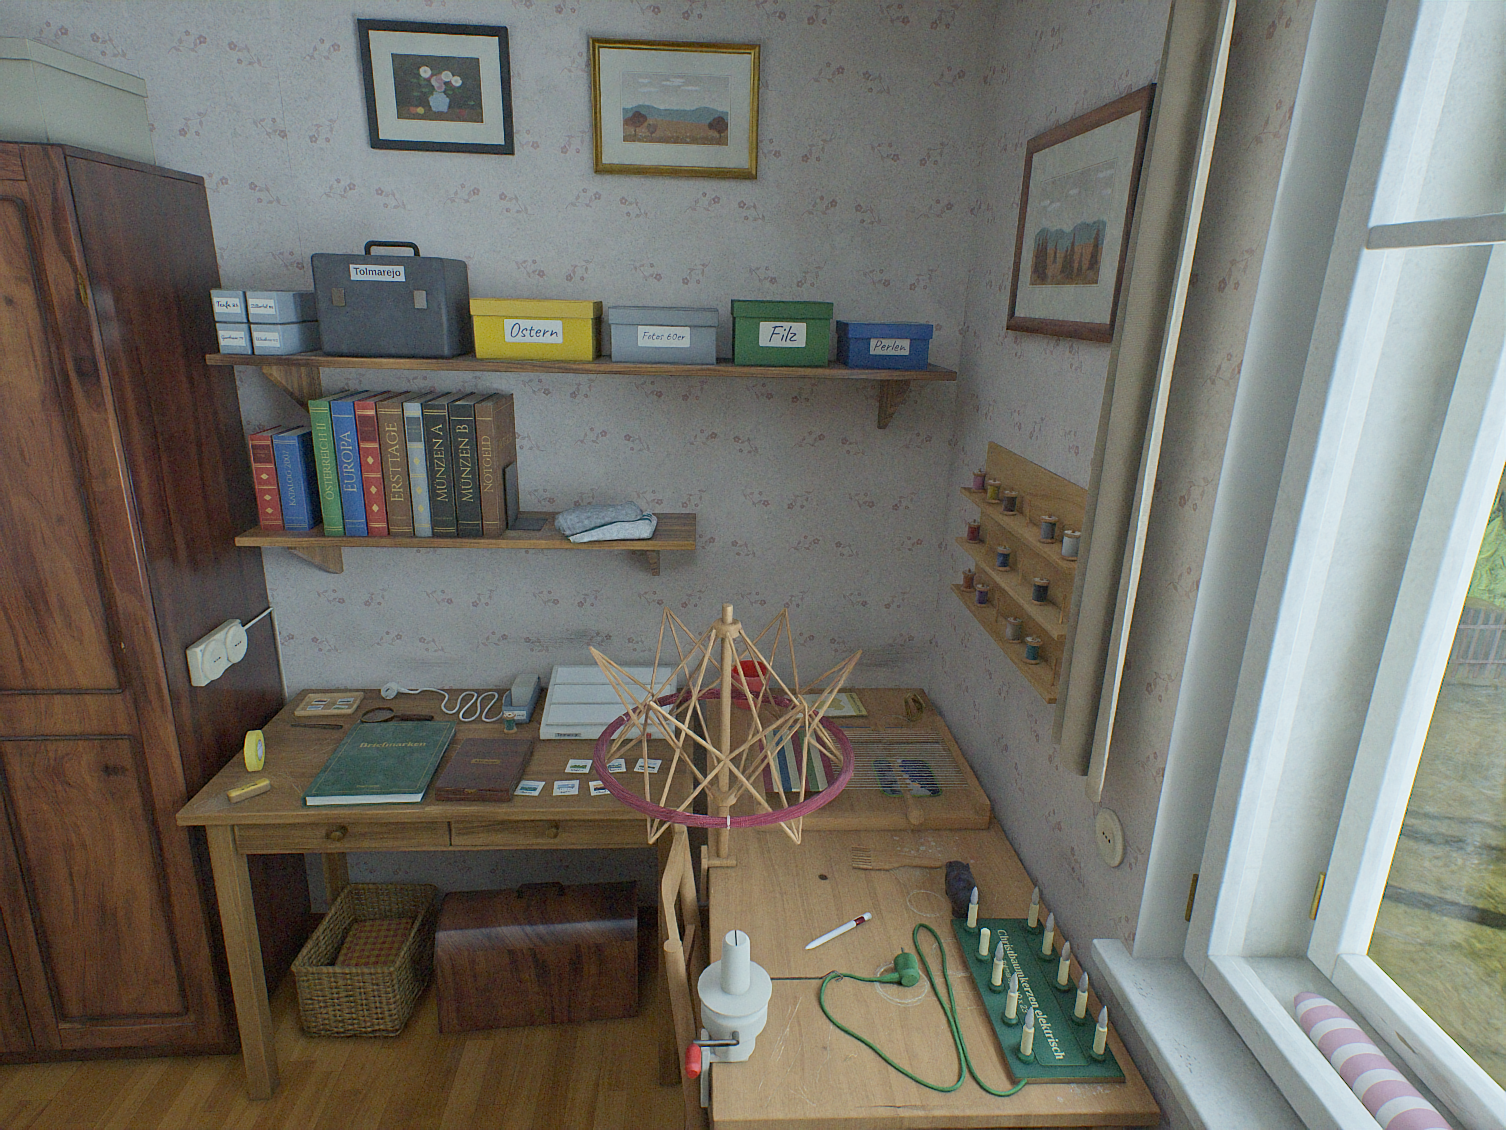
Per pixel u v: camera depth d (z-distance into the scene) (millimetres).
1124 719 1266
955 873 1479
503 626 2216
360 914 2349
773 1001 1280
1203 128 944
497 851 2409
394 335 1777
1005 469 1727
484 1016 2124
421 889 2326
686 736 2024
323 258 1729
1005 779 1746
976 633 1931
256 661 2090
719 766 1348
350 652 2216
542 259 1963
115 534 1637
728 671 1470
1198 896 1161
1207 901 1141
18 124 1502
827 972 1337
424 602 2187
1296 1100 979
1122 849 1262
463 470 1855
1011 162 1749
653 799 1772
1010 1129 1182
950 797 1807
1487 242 758
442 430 1829
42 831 1814
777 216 1961
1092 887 1366
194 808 1714
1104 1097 1146
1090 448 1381
